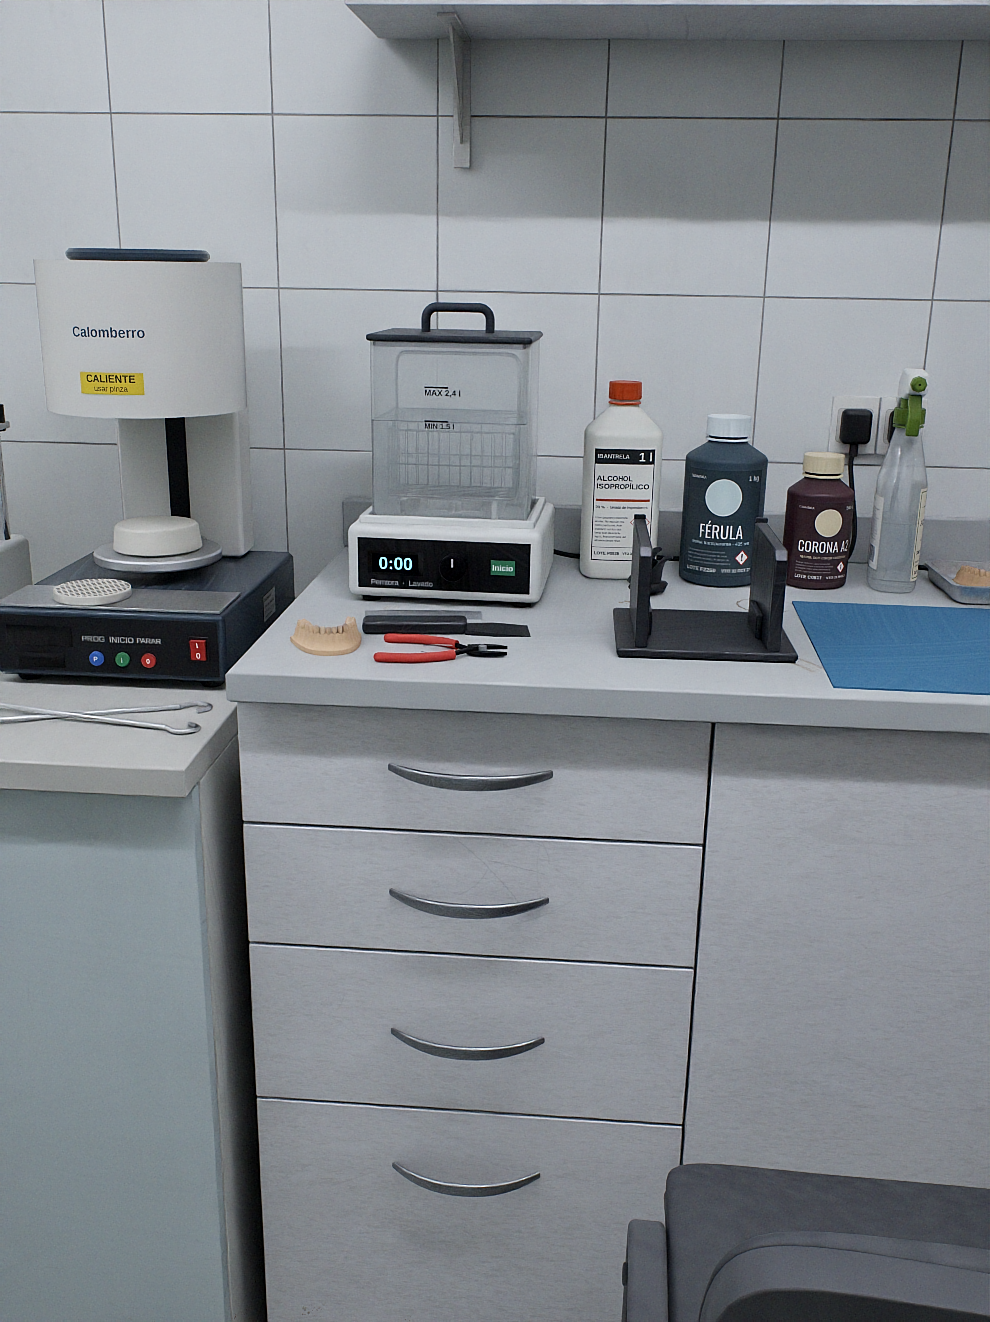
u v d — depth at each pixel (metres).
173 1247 1.314
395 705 1.127
